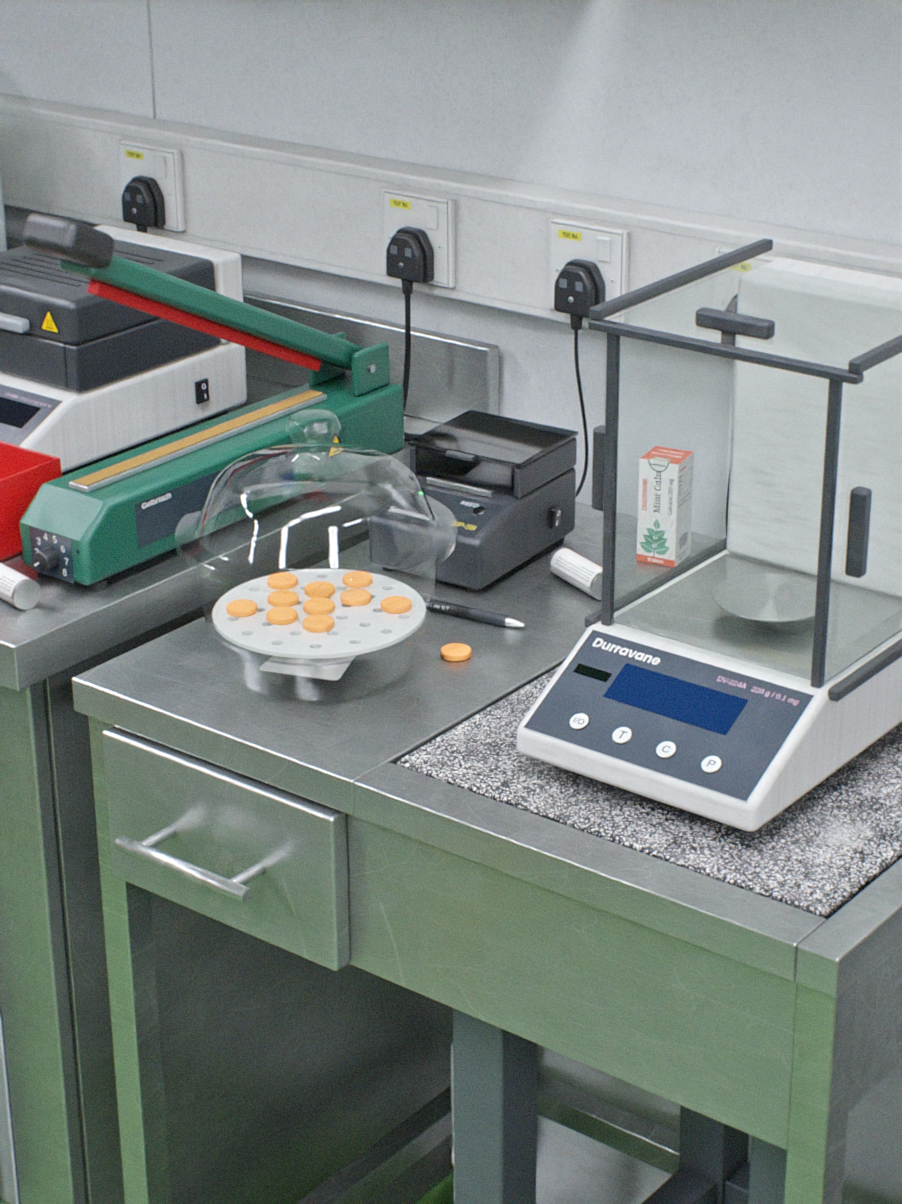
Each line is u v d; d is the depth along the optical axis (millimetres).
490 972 1715
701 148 2105
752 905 1558
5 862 2020
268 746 1775
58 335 2180
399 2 2261
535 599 2029
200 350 2321
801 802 1688
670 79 2102
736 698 1676
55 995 2041
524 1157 1913
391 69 2294
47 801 1972
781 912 1549
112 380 2221
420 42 2261
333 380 2250
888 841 1635
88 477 1992
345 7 2304
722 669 1699
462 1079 1882
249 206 2407
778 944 1522
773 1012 1559
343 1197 2332
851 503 1611
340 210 2332
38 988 2051
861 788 1707
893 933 1557
